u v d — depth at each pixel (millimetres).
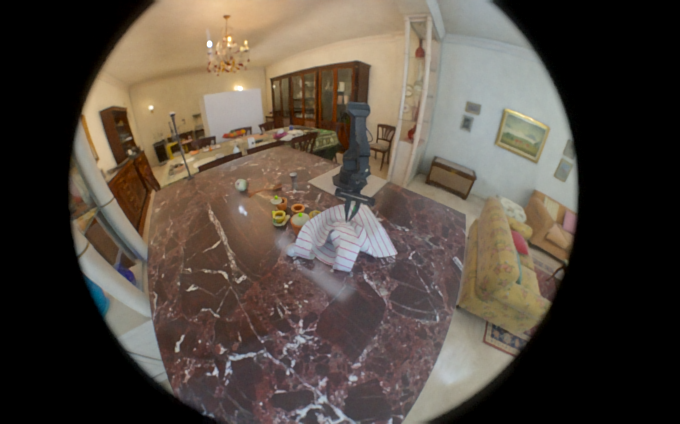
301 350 260
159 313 246
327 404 150
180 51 1861
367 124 3677
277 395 161
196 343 220
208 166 1286
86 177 194
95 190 234
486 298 638
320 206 739
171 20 851
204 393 120
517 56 862
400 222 642
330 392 174
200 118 4586
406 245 534
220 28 1610
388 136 3316
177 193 810
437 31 1368
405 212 698
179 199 755
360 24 1974
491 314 600
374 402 145
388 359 230
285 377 200
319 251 521
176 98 3595
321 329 308
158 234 508
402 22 1619
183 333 229
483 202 2220
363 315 337
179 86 3478
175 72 2937
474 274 875
